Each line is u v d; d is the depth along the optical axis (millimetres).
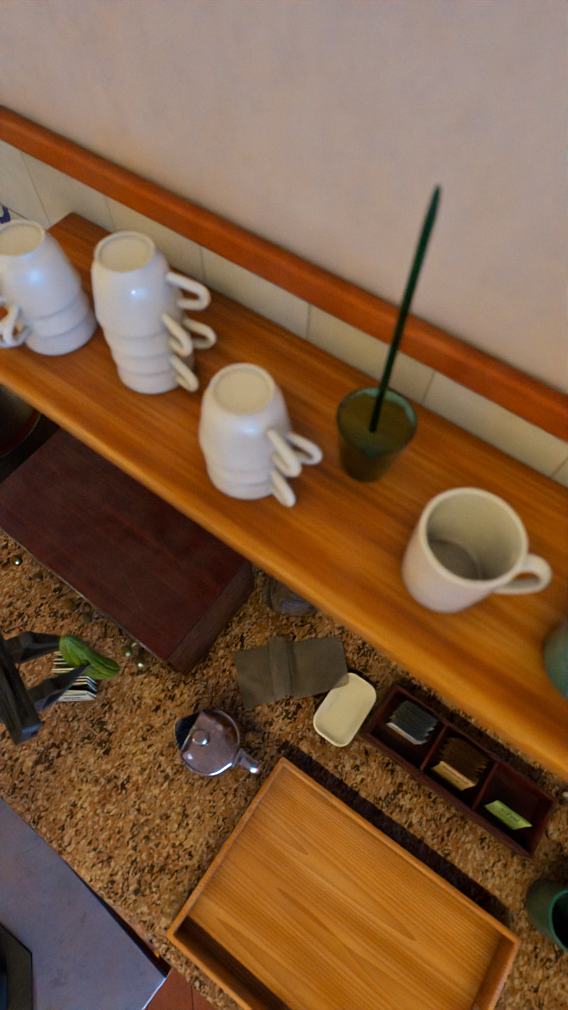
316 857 834
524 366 475
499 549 451
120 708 934
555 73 309
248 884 819
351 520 518
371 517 519
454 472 541
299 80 404
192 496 528
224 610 917
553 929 734
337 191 457
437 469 543
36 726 631
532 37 303
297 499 527
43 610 1007
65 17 493
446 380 530
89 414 568
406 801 875
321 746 910
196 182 550
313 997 761
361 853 837
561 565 500
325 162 443
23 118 636
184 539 849
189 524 860
